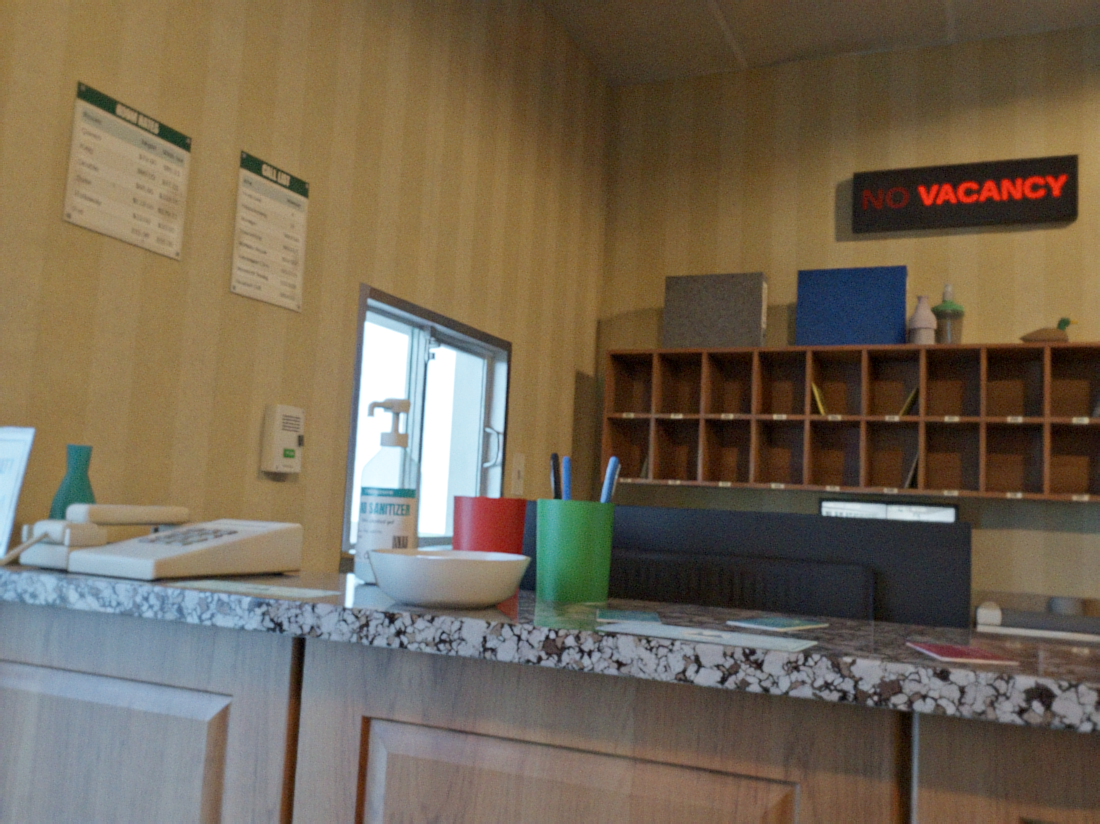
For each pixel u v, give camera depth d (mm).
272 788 936
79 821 1026
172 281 1559
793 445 2999
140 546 1049
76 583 964
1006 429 2751
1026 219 2779
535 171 2813
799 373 3016
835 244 3022
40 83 1339
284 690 943
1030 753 691
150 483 1522
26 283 1322
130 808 1001
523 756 844
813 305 2874
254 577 1082
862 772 733
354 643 918
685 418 2915
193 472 1604
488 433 2646
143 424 1508
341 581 1089
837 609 1035
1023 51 2870
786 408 3020
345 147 1977
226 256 1670
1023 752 693
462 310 2427
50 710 1058
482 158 2516
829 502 2811
